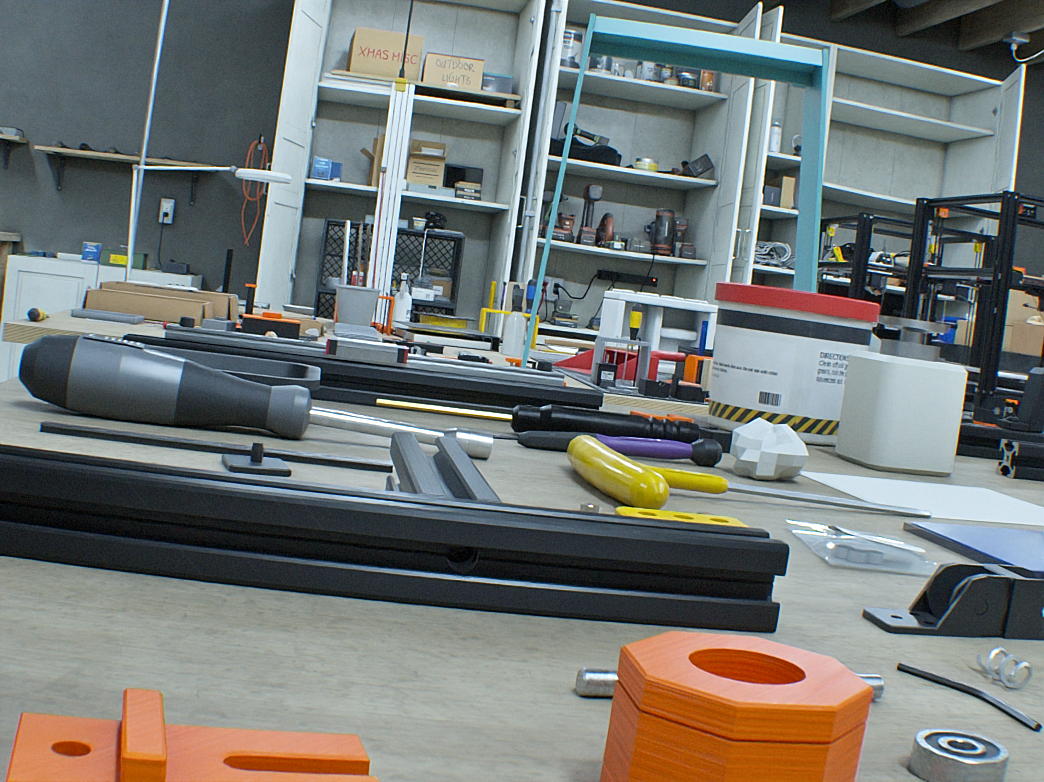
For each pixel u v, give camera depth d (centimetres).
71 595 22.7
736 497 47.2
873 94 671.5
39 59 607.8
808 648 26.1
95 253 591.3
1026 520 50.1
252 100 626.2
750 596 27.5
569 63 596.2
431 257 616.8
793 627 27.9
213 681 19.3
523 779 17.2
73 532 24.7
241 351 60.7
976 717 22.2
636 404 252.2
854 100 670.2
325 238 608.4
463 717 19.4
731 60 101.5
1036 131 691.0
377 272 572.7
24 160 611.3
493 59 639.8
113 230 621.5
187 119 622.1
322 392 61.5
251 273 633.9
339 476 40.4
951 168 672.6
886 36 672.4
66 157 614.5
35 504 25.1
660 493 40.2
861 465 63.9
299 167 562.9
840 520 44.6
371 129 634.0
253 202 630.9
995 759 18.4
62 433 40.5
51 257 603.0
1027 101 688.6
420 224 589.0
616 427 57.7
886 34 672.3
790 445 52.4
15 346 569.4
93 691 18.0
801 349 70.6
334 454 44.8
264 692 19.2
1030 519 50.5
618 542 26.3
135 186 371.7
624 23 97.8
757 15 548.5
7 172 610.5
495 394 63.3
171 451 40.5
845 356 71.3
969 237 395.1
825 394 71.1
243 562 25.2
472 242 646.6
